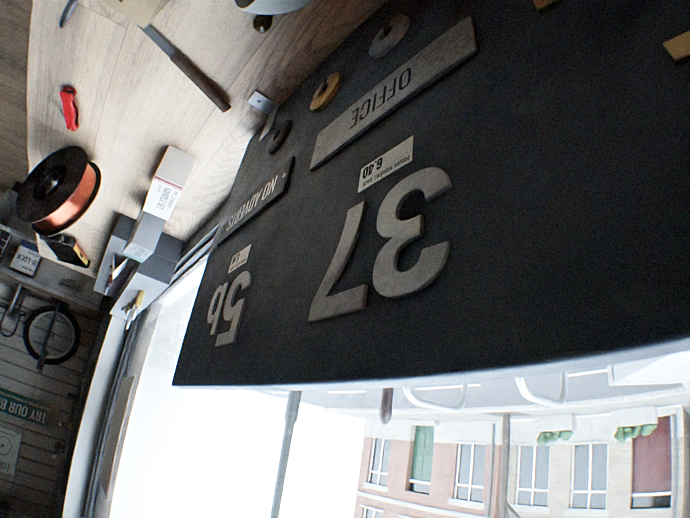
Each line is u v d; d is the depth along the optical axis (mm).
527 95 166
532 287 131
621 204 113
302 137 406
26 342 1966
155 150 695
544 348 118
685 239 91
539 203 141
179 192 689
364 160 271
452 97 215
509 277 141
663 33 112
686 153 97
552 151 144
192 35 459
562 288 121
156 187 681
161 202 729
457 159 191
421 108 238
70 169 660
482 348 138
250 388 290
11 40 1056
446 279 166
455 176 187
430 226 188
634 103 118
